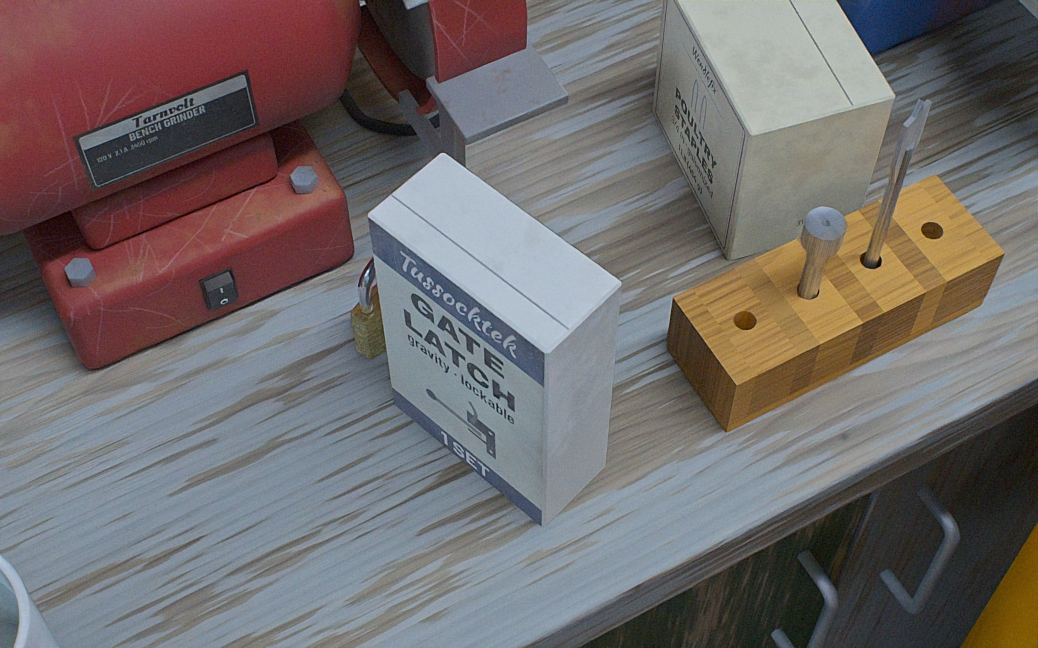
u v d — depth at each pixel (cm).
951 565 111.6
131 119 64.4
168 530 70.4
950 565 111.5
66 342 76.2
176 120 65.8
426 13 71.3
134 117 64.4
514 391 62.4
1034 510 111.6
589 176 82.0
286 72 67.2
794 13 74.7
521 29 69.5
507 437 66.2
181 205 72.6
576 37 87.7
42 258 72.4
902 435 73.0
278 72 66.9
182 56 64.4
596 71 86.2
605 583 68.9
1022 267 78.5
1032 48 87.1
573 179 81.9
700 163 78.7
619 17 88.6
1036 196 81.1
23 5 62.1
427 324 64.5
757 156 72.0
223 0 64.4
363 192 81.4
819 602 101.4
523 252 60.5
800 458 72.4
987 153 82.8
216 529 70.4
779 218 77.0
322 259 77.0
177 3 63.8
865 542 96.2
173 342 76.2
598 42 87.5
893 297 72.0
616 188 81.5
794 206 76.5
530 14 88.7
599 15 88.7
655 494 71.3
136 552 69.8
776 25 74.3
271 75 66.9
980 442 92.4
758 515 70.7
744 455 72.5
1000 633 60.4
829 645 111.4
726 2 75.2
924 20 85.7
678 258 78.9
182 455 72.6
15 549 69.9
